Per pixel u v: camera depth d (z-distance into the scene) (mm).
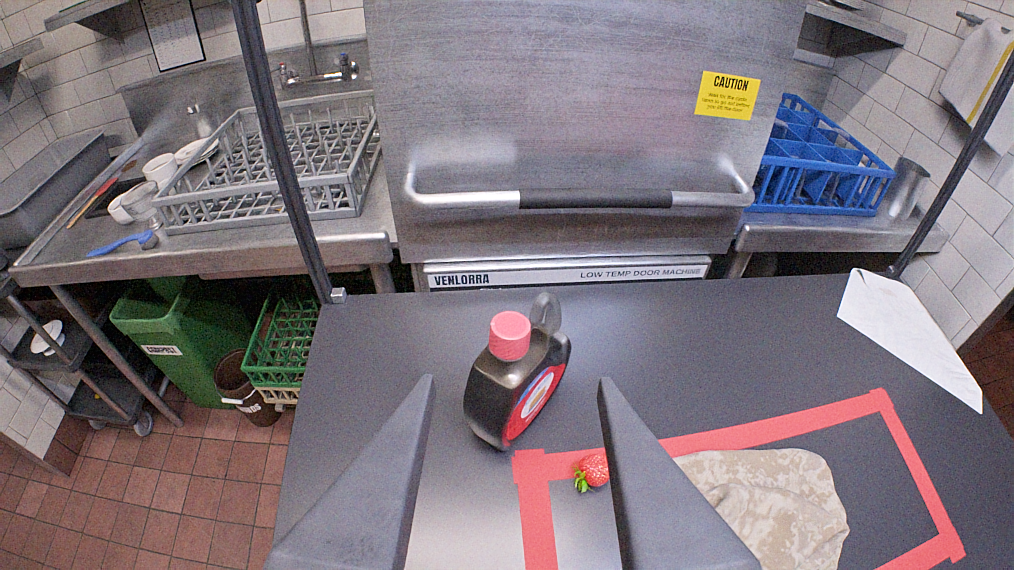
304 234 538
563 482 453
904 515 378
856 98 1153
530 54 558
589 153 678
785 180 862
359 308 630
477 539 405
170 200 748
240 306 1506
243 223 817
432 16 507
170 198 745
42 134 1038
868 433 470
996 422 450
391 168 669
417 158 662
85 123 1114
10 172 914
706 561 101
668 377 553
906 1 832
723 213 779
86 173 1015
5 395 880
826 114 1325
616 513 131
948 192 552
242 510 1163
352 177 785
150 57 1025
